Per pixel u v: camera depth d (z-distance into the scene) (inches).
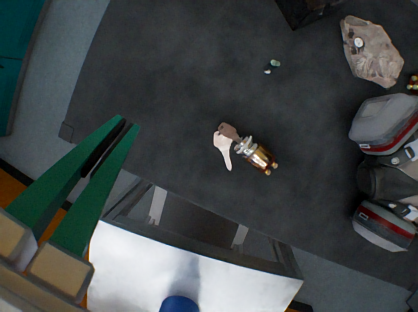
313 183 13.41
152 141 13.48
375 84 11.60
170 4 11.57
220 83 12.47
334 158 12.97
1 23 31.30
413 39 10.80
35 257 1.99
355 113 12.26
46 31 42.35
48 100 46.06
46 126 47.51
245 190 13.78
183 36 11.98
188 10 11.61
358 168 11.78
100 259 19.46
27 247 2.12
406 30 10.72
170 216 39.34
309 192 13.55
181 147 13.44
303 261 50.94
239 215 14.18
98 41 12.27
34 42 42.84
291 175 13.39
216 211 14.22
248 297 19.31
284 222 14.11
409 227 10.27
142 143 13.54
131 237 18.58
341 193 13.43
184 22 11.79
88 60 12.57
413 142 9.22
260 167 12.24
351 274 51.25
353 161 12.92
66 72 44.36
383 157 10.35
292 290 18.87
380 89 11.79
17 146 49.30
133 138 3.73
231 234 39.38
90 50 12.42
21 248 1.97
